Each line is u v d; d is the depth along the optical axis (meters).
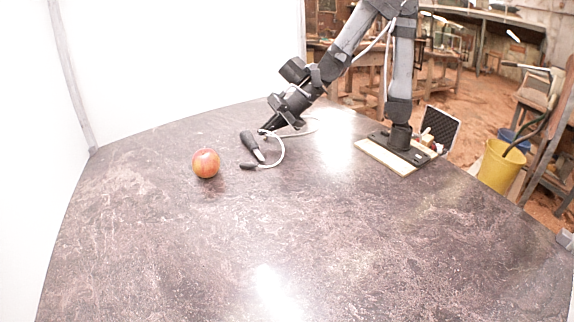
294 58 0.556
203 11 0.708
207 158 0.492
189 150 0.647
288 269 0.325
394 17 0.376
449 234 0.341
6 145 0.232
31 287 0.205
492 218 0.348
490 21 4.751
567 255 0.215
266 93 1.022
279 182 0.504
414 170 0.505
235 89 0.941
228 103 0.957
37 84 0.354
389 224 0.383
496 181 0.874
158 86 0.769
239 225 0.404
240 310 0.268
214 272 0.321
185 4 0.659
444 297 0.246
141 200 0.464
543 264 0.224
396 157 0.547
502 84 5.619
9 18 0.216
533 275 0.217
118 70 0.652
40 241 0.279
